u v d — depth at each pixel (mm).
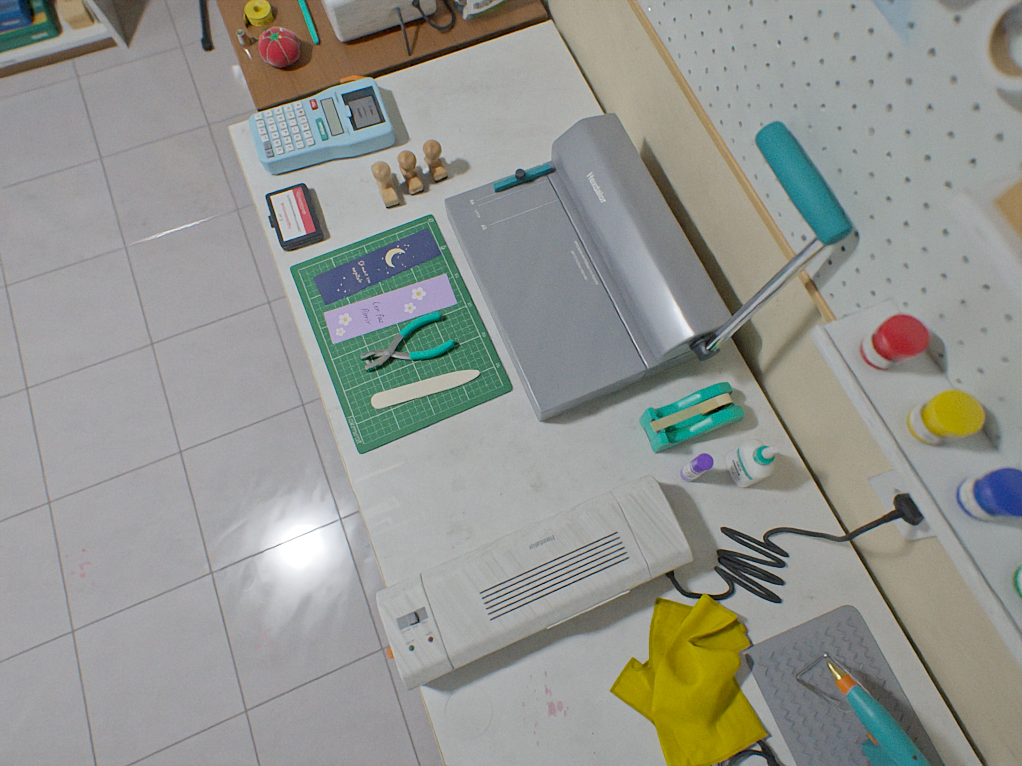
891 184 510
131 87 1950
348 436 836
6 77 1960
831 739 722
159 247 1778
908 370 534
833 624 760
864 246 563
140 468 1584
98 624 1472
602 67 980
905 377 532
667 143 876
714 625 754
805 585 776
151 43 2003
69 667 1444
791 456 825
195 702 1419
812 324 719
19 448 1601
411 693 1422
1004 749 696
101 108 1926
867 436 703
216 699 1421
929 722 730
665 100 838
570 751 721
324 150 946
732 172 754
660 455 826
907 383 530
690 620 753
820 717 729
